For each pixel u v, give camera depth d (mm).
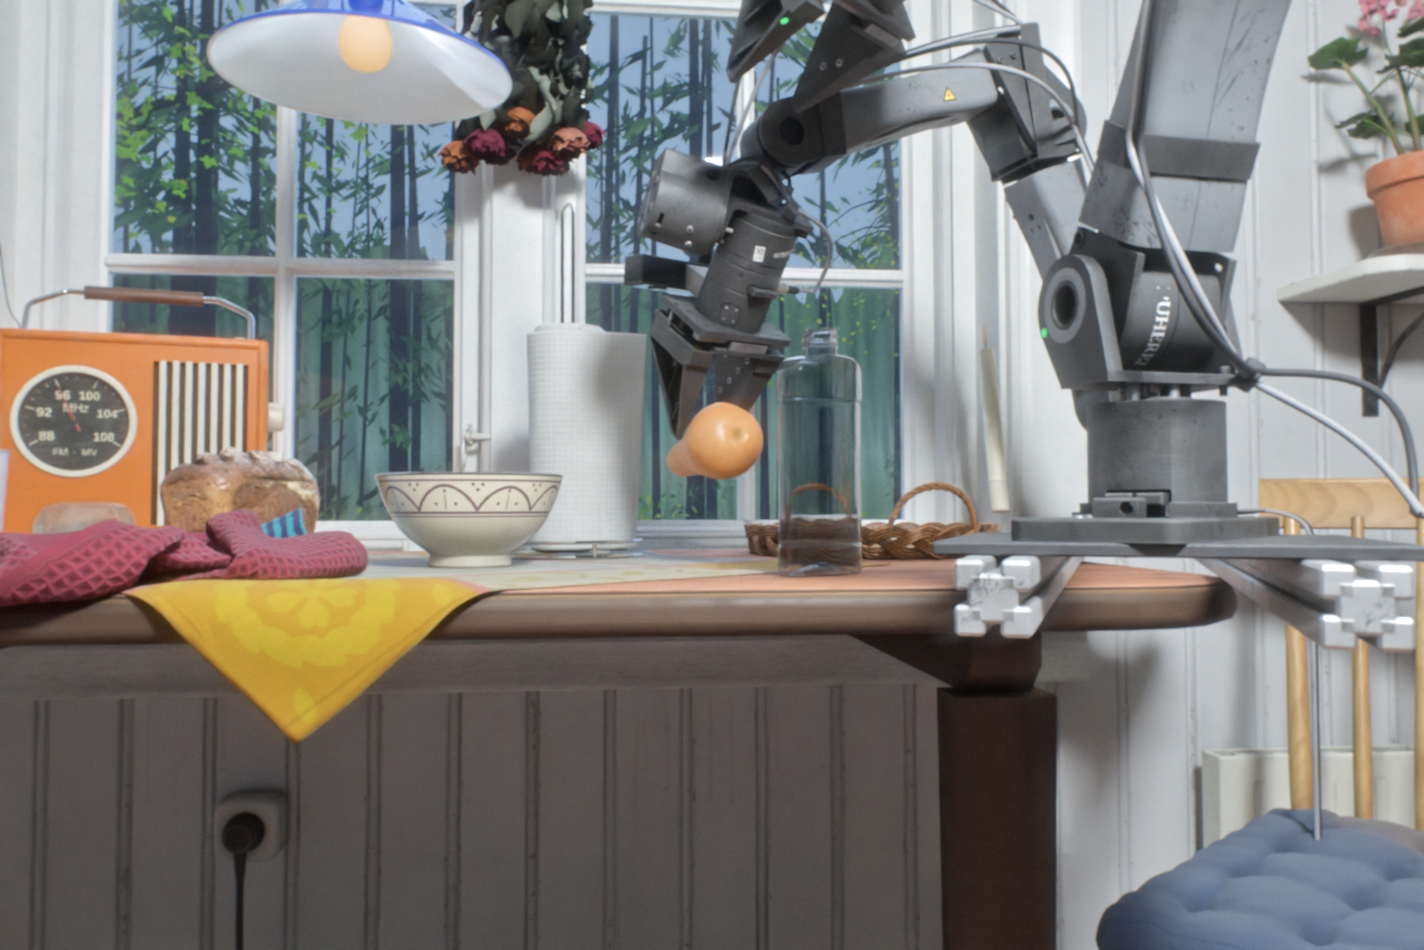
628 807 1299
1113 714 1363
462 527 919
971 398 1445
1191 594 750
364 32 1070
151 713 1246
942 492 1458
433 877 1272
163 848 1242
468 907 1274
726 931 1304
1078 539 479
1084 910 1351
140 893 1238
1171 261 492
